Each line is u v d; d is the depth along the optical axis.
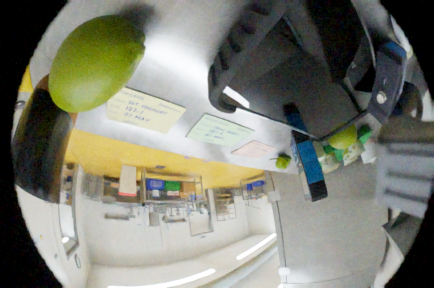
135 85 0.099
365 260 0.270
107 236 2.525
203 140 0.212
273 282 1.794
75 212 1.528
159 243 3.768
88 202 2.537
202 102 0.139
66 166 2.063
